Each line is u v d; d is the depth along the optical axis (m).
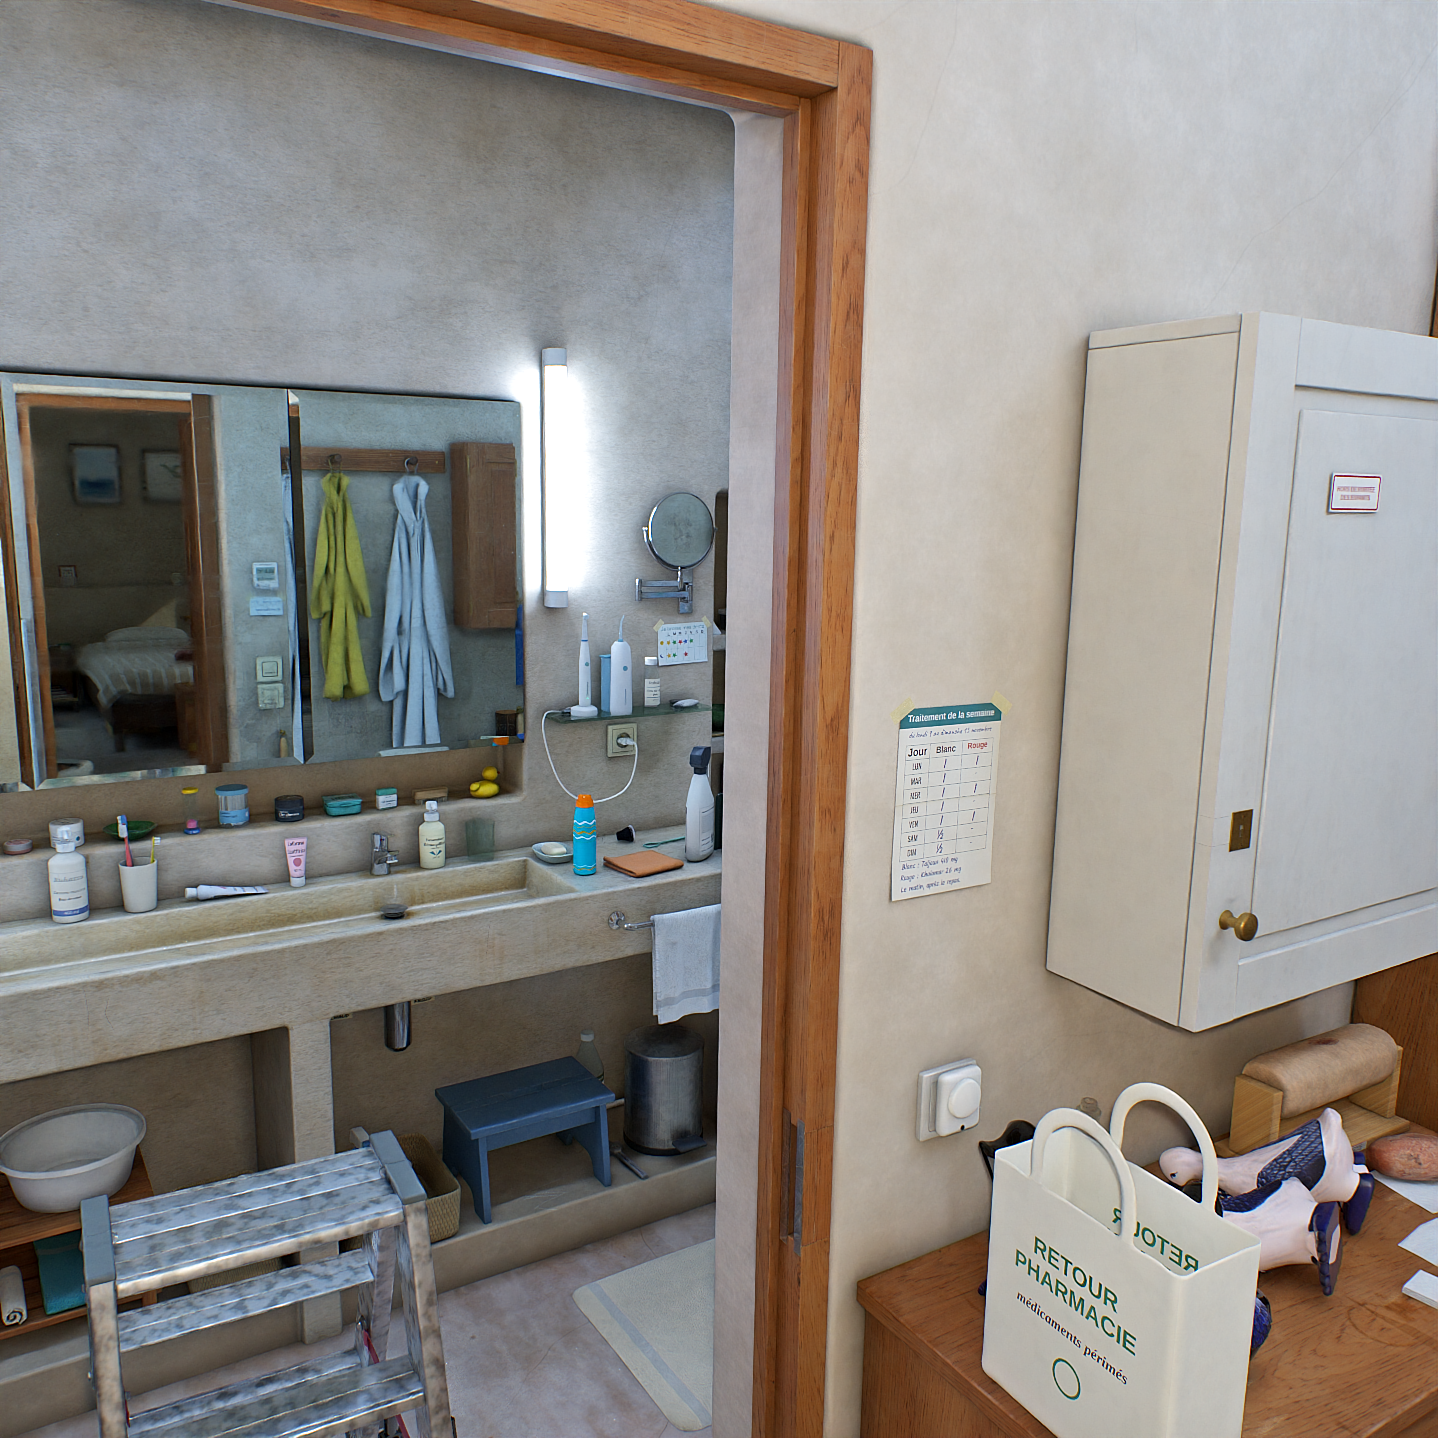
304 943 2.399
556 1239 2.843
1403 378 1.318
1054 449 1.359
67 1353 2.326
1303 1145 1.501
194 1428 1.599
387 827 2.866
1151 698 1.319
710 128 3.016
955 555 1.307
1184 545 1.269
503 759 3.132
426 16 0.978
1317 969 1.415
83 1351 2.332
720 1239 1.584
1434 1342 1.310
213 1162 2.776
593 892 2.728
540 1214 2.811
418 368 2.734
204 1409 1.958
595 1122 2.933
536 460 2.915
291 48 2.496
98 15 2.313
